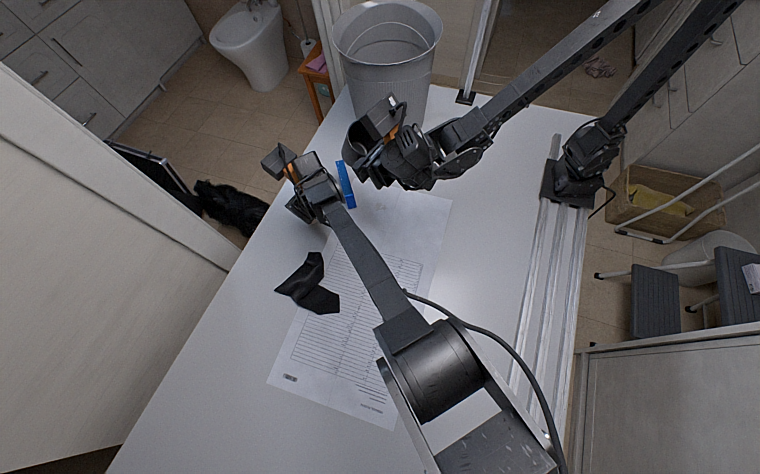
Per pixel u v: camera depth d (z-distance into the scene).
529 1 2.466
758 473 0.565
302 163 0.579
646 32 1.845
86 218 0.506
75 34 1.657
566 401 0.595
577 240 0.741
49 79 1.610
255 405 0.643
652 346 0.902
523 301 0.689
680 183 1.514
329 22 1.102
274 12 1.904
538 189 0.835
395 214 0.828
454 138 0.486
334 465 0.589
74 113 1.749
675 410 0.767
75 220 0.492
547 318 0.668
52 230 0.467
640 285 1.172
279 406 0.639
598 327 1.344
